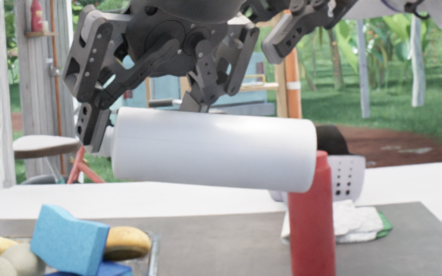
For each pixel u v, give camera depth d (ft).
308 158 1.506
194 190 4.756
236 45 1.622
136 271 3.007
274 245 3.229
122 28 1.457
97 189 5.053
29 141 8.507
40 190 5.145
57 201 4.701
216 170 1.532
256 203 4.182
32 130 11.844
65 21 14.520
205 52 1.537
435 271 2.565
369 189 4.227
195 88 1.686
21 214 4.346
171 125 1.563
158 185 5.044
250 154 1.519
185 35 1.522
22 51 11.686
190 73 1.650
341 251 3.008
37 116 12.180
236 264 2.991
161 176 1.562
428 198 3.792
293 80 13.643
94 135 1.544
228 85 1.669
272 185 1.538
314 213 2.400
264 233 3.465
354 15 2.698
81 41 1.459
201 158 1.530
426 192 3.946
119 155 1.550
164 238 3.543
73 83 1.473
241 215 3.901
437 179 4.261
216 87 1.647
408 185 4.200
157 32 1.480
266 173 1.520
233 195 4.479
